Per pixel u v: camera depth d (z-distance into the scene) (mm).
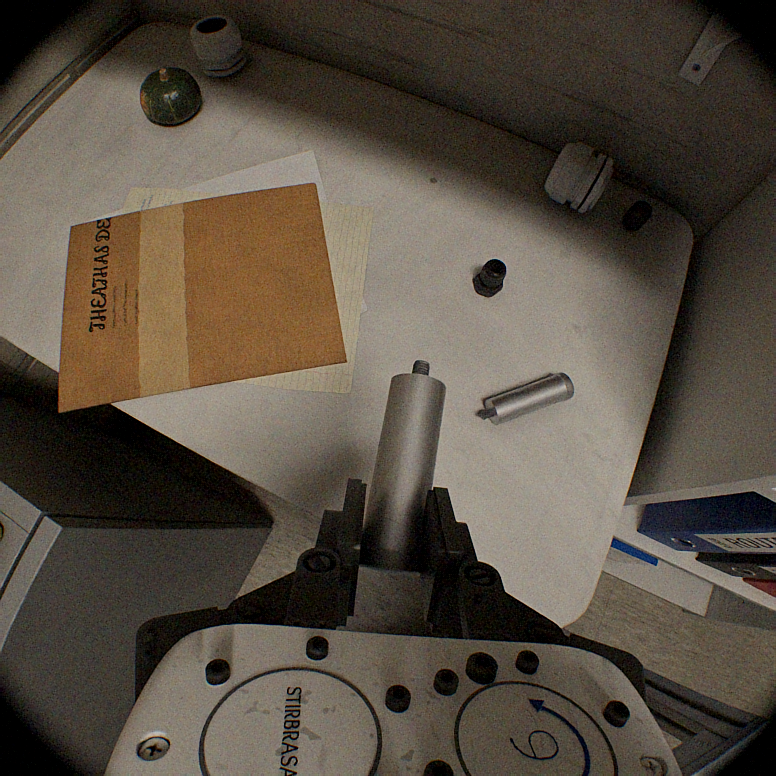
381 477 168
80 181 463
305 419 395
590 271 459
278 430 390
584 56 395
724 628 1016
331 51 517
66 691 365
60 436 601
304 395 401
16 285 420
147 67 525
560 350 429
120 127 490
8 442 397
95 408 912
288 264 436
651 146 446
